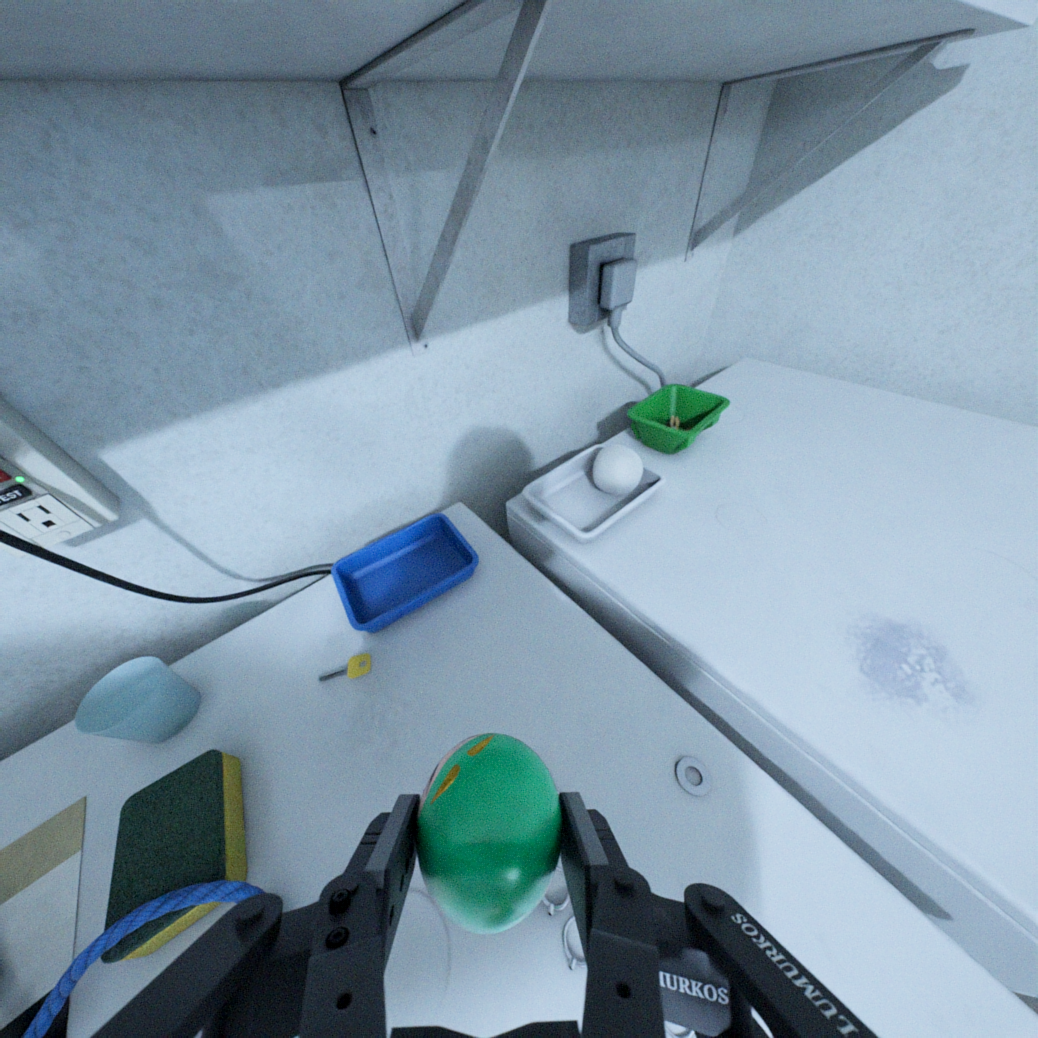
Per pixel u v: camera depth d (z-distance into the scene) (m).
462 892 0.096
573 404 0.705
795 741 0.295
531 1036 0.058
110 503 0.324
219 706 0.341
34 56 0.186
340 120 0.309
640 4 0.213
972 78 0.475
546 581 0.411
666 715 0.303
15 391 0.275
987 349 0.572
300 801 0.283
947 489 0.458
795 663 0.324
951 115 0.499
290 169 0.305
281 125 0.290
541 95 0.396
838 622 0.348
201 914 0.237
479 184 0.249
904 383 0.663
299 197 0.318
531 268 0.496
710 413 0.569
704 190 0.625
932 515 0.431
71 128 0.235
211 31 0.182
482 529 0.479
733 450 0.554
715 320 0.856
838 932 0.214
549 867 0.103
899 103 0.526
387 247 0.375
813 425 0.582
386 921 0.088
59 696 0.400
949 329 0.592
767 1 0.233
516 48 0.184
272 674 0.359
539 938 0.222
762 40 0.327
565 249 0.515
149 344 0.306
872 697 0.300
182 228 0.285
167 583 0.410
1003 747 0.269
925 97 0.508
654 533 0.448
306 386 0.397
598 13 0.219
